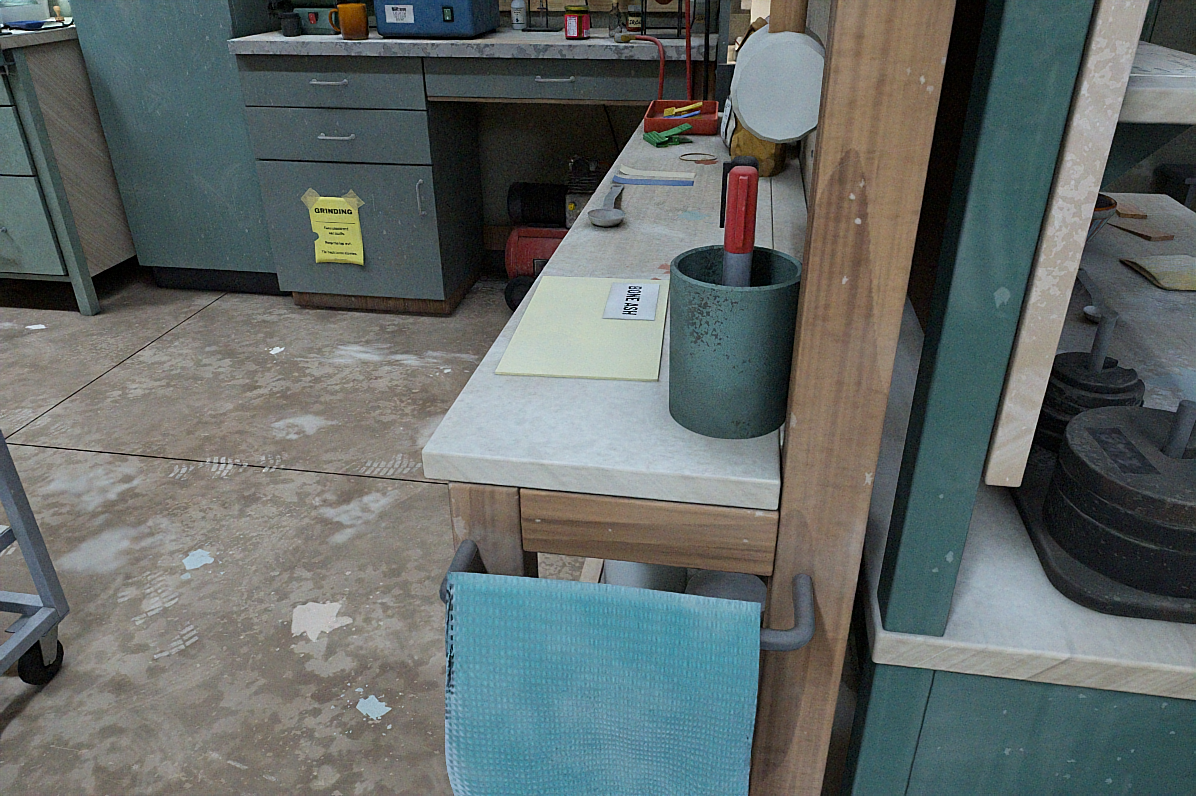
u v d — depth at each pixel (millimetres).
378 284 2868
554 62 2445
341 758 1343
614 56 2388
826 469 412
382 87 2560
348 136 2648
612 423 472
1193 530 453
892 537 461
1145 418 526
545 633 413
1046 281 366
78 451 2160
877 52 325
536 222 2865
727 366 435
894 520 459
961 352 388
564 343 561
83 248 2898
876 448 403
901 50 323
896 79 328
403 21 2501
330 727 1396
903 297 367
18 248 2850
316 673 1499
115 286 3199
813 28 963
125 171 2932
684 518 439
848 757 550
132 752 1355
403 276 2839
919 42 321
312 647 1555
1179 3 2542
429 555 1786
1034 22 324
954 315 381
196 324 2875
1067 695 470
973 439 407
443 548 1806
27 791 1294
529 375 524
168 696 1456
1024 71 332
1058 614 479
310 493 1989
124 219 3080
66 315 2952
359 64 2540
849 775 542
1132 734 475
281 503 1954
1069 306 879
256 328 2842
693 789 431
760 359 434
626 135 2989
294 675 1496
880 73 328
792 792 519
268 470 2077
